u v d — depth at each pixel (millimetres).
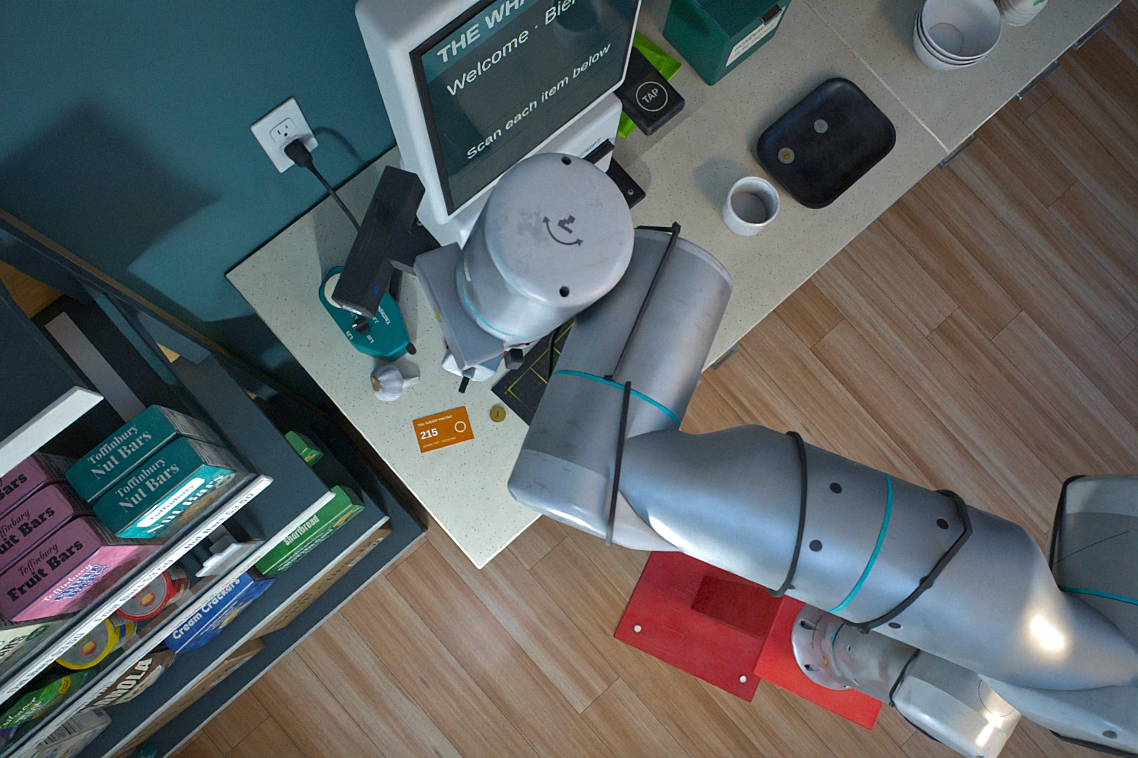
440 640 1971
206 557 1134
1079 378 2212
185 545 854
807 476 457
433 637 1971
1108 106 2347
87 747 1396
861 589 455
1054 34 1305
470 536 1110
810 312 2177
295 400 1623
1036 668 456
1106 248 2278
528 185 439
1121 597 469
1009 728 803
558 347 1157
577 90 909
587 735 1966
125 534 737
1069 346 2224
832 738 2013
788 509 453
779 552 458
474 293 517
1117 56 2375
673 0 1159
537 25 728
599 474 464
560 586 2014
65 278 817
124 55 725
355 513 1471
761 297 1196
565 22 761
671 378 484
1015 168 2292
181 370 1170
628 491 466
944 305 2212
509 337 564
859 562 449
